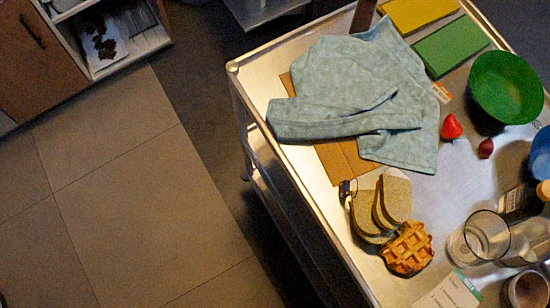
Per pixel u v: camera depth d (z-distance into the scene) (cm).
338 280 99.4
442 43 82.4
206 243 153.5
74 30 172.8
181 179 162.0
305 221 104.5
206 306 145.5
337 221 71.4
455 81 81.2
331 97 75.5
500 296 66.6
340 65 76.4
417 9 85.3
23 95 146.7
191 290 147.4
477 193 73.2
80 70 156.4
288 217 103.4
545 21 191.9
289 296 147.0
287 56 82.7
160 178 162.0
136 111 172.0
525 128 77.8
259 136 112.4
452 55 81.4
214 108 172.6
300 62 79.0
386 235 66.3
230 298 146.6
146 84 176.5
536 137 70.8
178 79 177.3
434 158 74.5
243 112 97.2
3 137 167.2
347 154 75.2
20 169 162.7
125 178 161.9
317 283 130.6
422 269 68.5
